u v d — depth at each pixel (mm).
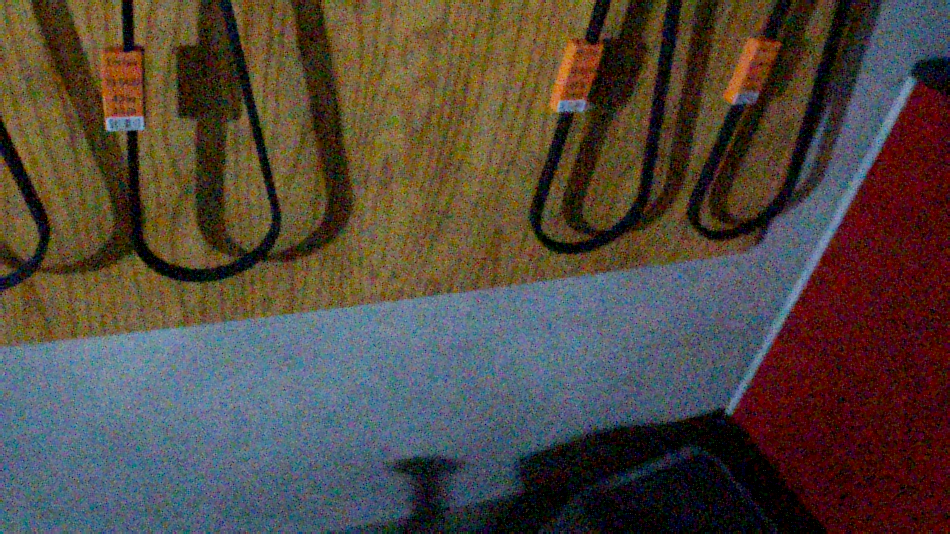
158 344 809
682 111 787
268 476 987
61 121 617
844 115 891
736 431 1151
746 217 910
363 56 655
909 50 861
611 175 810
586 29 699
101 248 695
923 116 845
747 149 844
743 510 973
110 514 950
